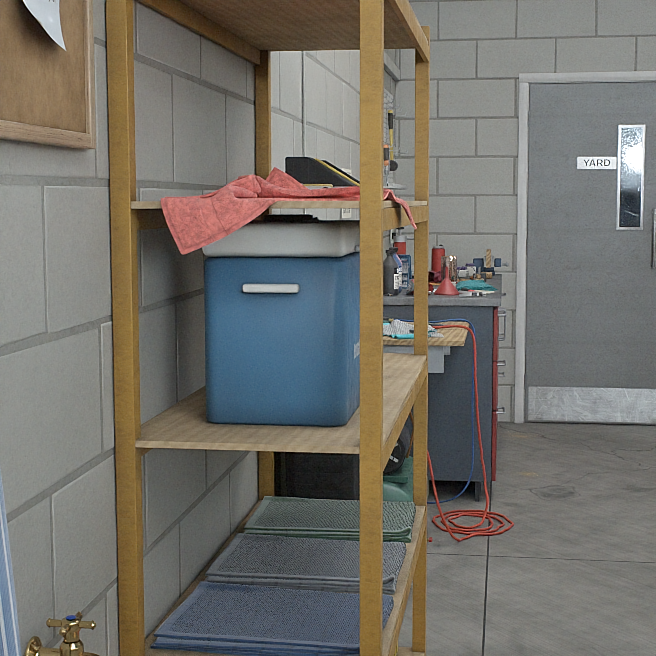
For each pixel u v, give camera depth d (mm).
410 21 2406
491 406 5151
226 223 1905
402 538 2772
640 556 4397
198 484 2557
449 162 6948
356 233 2218
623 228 6838
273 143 3335
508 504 5154
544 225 6906
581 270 6901
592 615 3773
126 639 2022
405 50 6919
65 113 1709
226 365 2113
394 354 3088
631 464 5928
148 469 2188
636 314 6881
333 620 2207
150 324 2193
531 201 6903
